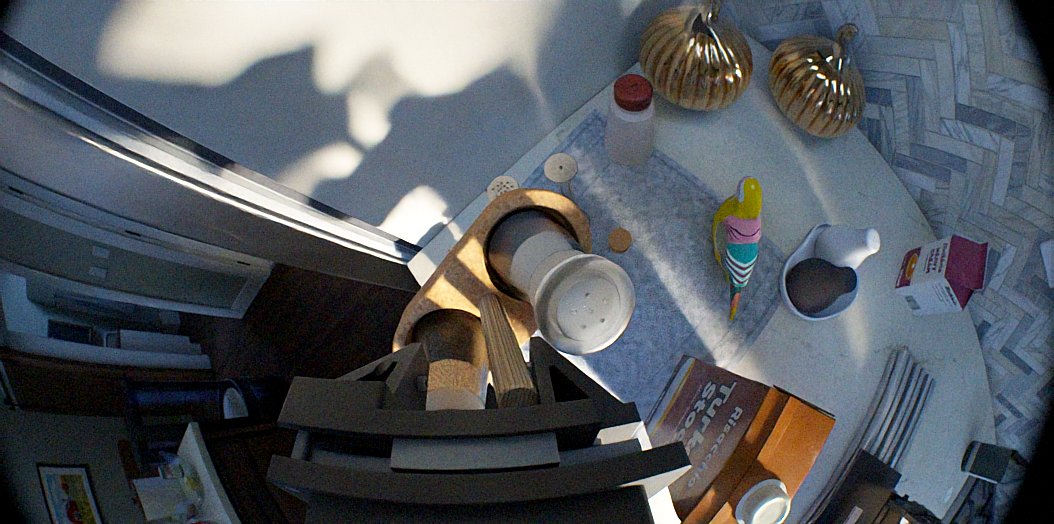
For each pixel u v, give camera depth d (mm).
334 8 138
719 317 292
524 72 290
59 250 428
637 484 57
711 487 111
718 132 337
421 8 175
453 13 193
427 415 70
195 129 124
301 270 1699
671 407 237
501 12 216
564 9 248
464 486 55
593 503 54
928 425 131
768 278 283
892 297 215
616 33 318
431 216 379
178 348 1750
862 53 186
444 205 379
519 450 65
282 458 54
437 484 55
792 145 303
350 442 70
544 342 123
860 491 137
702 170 334
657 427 241
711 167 331
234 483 551
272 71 141
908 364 166
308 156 207
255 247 271
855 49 192
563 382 112
